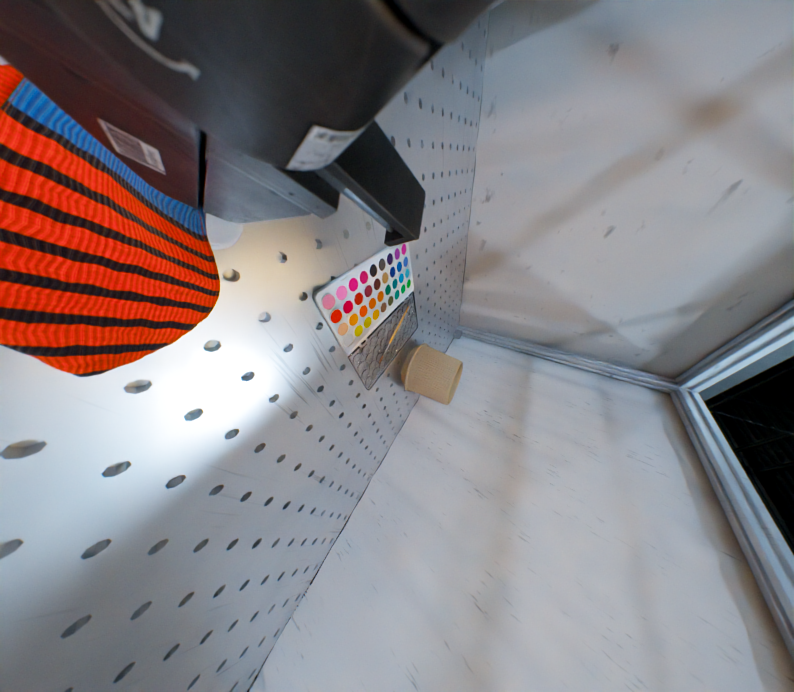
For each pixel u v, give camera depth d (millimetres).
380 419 500
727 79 320
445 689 314
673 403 592
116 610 158
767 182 353
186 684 231
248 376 205
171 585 188
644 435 541
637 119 388
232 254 160
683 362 577
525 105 460
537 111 455
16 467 106
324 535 417
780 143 328
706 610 329
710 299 477
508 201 588
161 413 150
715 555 369
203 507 194
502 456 555
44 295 96
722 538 386
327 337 272
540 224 577
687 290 490
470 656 331
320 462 336
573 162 472
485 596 375
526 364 801
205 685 256
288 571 342
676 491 447
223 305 164
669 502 435
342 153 54
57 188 92
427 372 484
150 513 160
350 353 308
